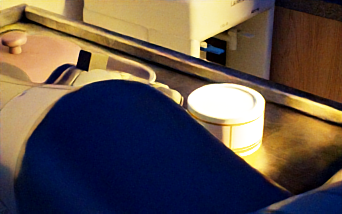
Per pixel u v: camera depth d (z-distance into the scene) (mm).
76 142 244
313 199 185
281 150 866
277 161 842
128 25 1421
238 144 836
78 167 235
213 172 213
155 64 1114
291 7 1618
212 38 1579
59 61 961
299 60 1658
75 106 259
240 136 831
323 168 827
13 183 265
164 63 1095
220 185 205
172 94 700
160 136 235
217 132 828
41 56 970
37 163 252
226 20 1378
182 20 1315
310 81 1659
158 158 222
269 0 1492
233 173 213
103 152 234
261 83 983
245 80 999
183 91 1022
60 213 232
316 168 827
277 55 1696
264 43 1559
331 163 837
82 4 1545
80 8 1544
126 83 274
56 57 969
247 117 823
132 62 1067
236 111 838
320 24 1583
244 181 209
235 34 1498
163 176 213
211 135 251
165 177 213
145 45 1115
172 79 1061
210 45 1433
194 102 854
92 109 255
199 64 1048
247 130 832
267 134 903
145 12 1374
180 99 706
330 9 1551
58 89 317
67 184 235
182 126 246
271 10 1522
